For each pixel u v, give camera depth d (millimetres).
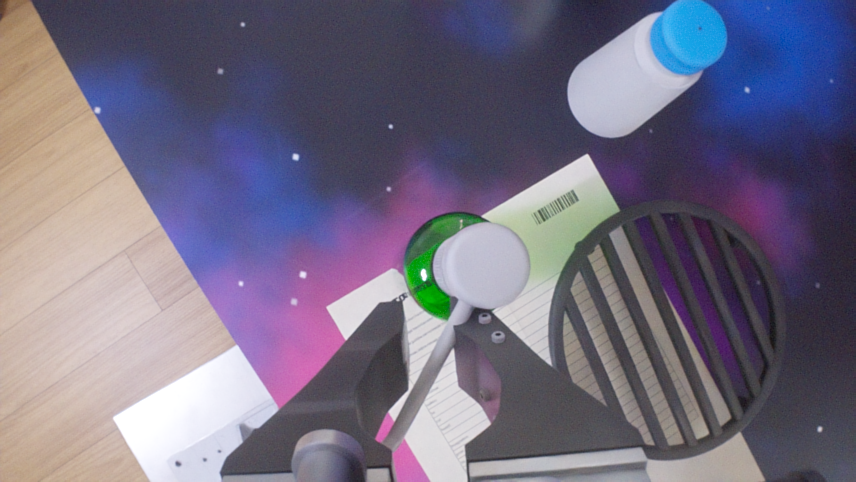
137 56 334
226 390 655
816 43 387
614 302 357
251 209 336
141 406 643
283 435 129
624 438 117
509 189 354
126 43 333
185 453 636
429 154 350
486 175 353
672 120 369
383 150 347
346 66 347
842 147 384
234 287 332
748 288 350
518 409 130
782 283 372
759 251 352
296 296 336
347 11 349
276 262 336
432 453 339
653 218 345
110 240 1097
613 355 355
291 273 337
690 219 348
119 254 1098
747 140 375
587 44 366
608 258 340
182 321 1105
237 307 332
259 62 342
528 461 115
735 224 351
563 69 363
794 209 376
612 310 357
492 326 167
